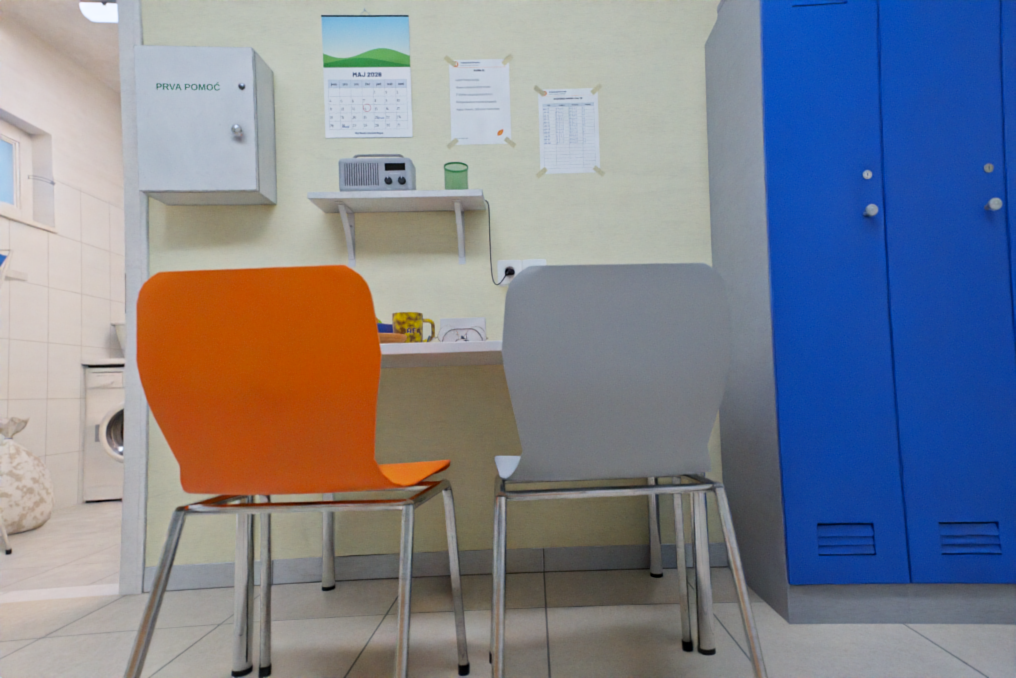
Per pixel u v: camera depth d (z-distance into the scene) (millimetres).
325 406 978
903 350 1600
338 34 2155
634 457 1075
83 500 3952
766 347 1648
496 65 2158
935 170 1629
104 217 4229
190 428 1009
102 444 3912
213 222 2115
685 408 1053
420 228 2122
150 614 1030
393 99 2144
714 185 2068
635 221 2132
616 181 2140
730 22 1890
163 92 1986
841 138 1631
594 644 1473
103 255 4201
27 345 3587
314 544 2055
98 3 3452
